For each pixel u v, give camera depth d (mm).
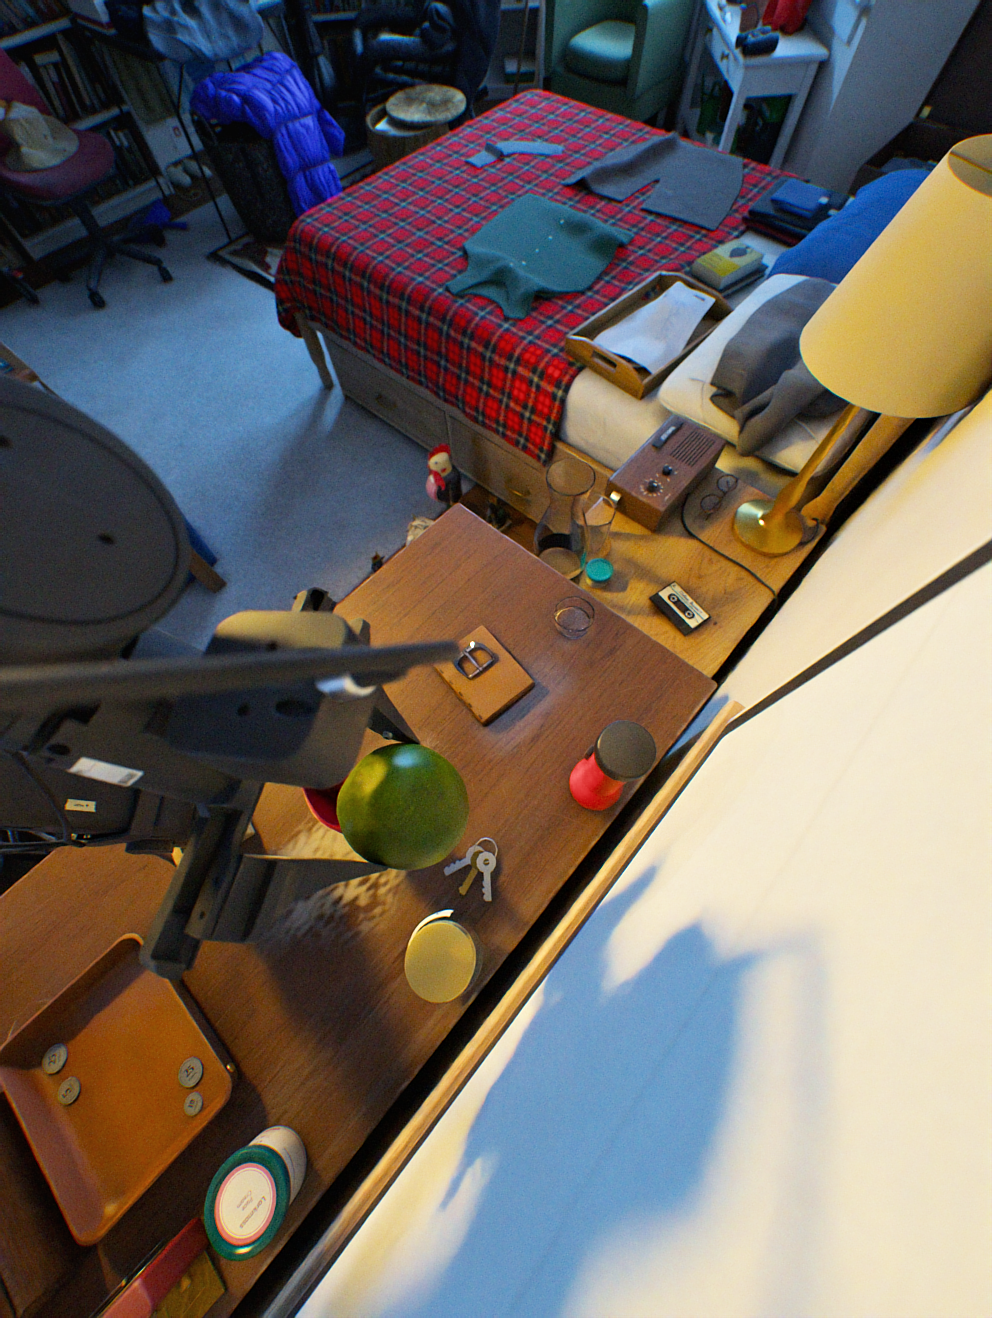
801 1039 85
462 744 592
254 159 2249
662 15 2272
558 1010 231
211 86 2106
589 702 608
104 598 103
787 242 1451
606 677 621
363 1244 238
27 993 501
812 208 1431
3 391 98
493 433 1554
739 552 930
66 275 2491
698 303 1238
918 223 495
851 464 886
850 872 107
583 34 2529
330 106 2850
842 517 1215
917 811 102
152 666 62
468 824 554
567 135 1762
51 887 541
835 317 587
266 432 2025
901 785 114
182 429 2047
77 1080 466
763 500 960
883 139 2057
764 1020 97
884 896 93
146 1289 359
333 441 1992
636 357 1234
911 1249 51
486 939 508
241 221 2684
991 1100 54
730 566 918
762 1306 60
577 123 1796
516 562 695
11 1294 362
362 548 1772
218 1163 443
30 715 138
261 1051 476
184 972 504
